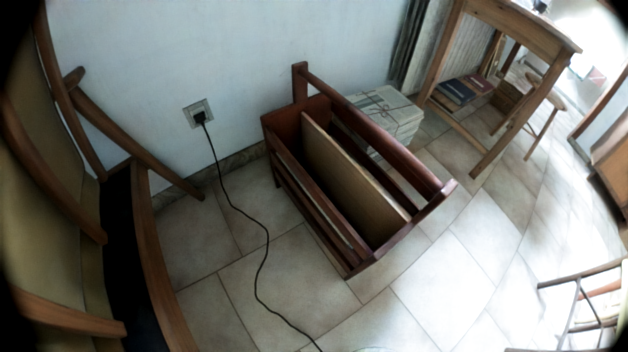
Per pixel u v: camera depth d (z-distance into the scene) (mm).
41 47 88
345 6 526
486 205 758
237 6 374
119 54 274
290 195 626
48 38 94
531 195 804
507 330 455
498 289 551
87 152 258
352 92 873
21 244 64
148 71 352
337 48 646
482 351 428
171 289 308
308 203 497
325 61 664
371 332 497
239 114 625
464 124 1063
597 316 238
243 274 573
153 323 232
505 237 671
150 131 458
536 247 637
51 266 106
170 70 389
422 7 579
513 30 406
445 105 840
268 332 483
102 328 133
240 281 560
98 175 305
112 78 296
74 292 134
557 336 380
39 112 122
